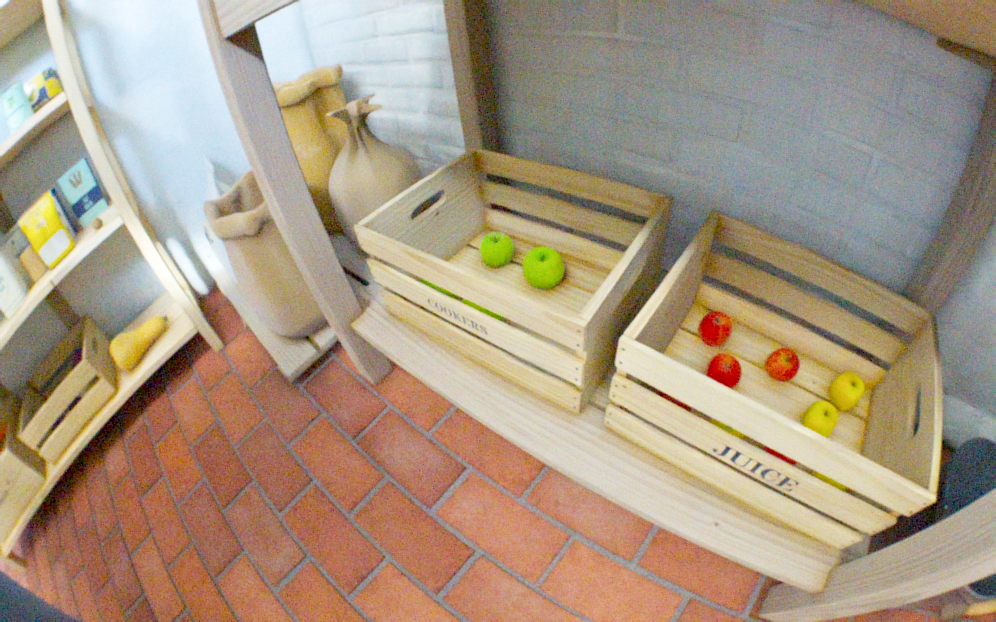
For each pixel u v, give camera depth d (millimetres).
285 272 753
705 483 453
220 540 549
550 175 685
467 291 504
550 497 640
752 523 399
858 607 234
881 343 439
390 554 569
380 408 794
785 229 595
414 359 645
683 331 630
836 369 523
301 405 801
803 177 524
